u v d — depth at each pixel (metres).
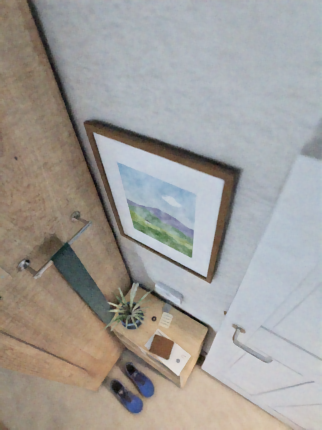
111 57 0.488
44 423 1.670
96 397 1.758
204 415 1.673
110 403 1.733
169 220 0.756
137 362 1.892
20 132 0.580
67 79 0.601
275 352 0.825
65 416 1.692
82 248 0.968
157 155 0.570
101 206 0.967
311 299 0.519
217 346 1.167
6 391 1.793
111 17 0.429
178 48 0.404
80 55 0.527
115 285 1.354
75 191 0.813
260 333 0.781
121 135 0.596
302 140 0.398
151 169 0.631
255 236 0.625
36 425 1.663
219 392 1.753
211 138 0.493
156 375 1.833
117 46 0.463
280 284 0.536
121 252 1.287
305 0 0.283
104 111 0.609
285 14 0.302
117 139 0.609
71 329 1.138
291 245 0.435
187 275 1.028
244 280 0.607
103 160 0.725
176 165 0.570
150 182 0.673
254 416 1.658
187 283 1.089
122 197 0.819
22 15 0.486
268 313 0.658
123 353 1.935
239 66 0.373
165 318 1.362
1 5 0.449
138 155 0.620
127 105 0.554
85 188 0.849
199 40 0.378
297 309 0.575
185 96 0.459
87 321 1.241
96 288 1.021
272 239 0.452
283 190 0.366
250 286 0.612
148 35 0.416
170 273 1.116
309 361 0.728
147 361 1.826
